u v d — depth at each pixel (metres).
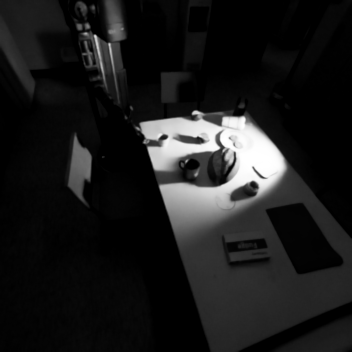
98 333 1.300
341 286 0.871
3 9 2.411
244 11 2.996
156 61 2.884
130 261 1.570
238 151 1.288
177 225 0.977
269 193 1.131
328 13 2.402
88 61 1.103
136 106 2.749
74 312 1.355
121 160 1.840
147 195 1.396
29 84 2.593
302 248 0.950
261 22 3.197
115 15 1.038
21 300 1.376
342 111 1.997
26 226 1.670
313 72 2.195
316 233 0.999
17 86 2.256
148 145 1.280
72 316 1.342
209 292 0.816
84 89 2.895
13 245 1.576
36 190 1.874
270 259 0.914
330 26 2.404
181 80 1.714
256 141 1.382
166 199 1.058
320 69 2.120
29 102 2.466
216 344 0.722
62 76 3.051
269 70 3.702
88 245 1.617
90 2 0.943
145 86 3.063
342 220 1.934
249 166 1.240
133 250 1.621
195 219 1.003
